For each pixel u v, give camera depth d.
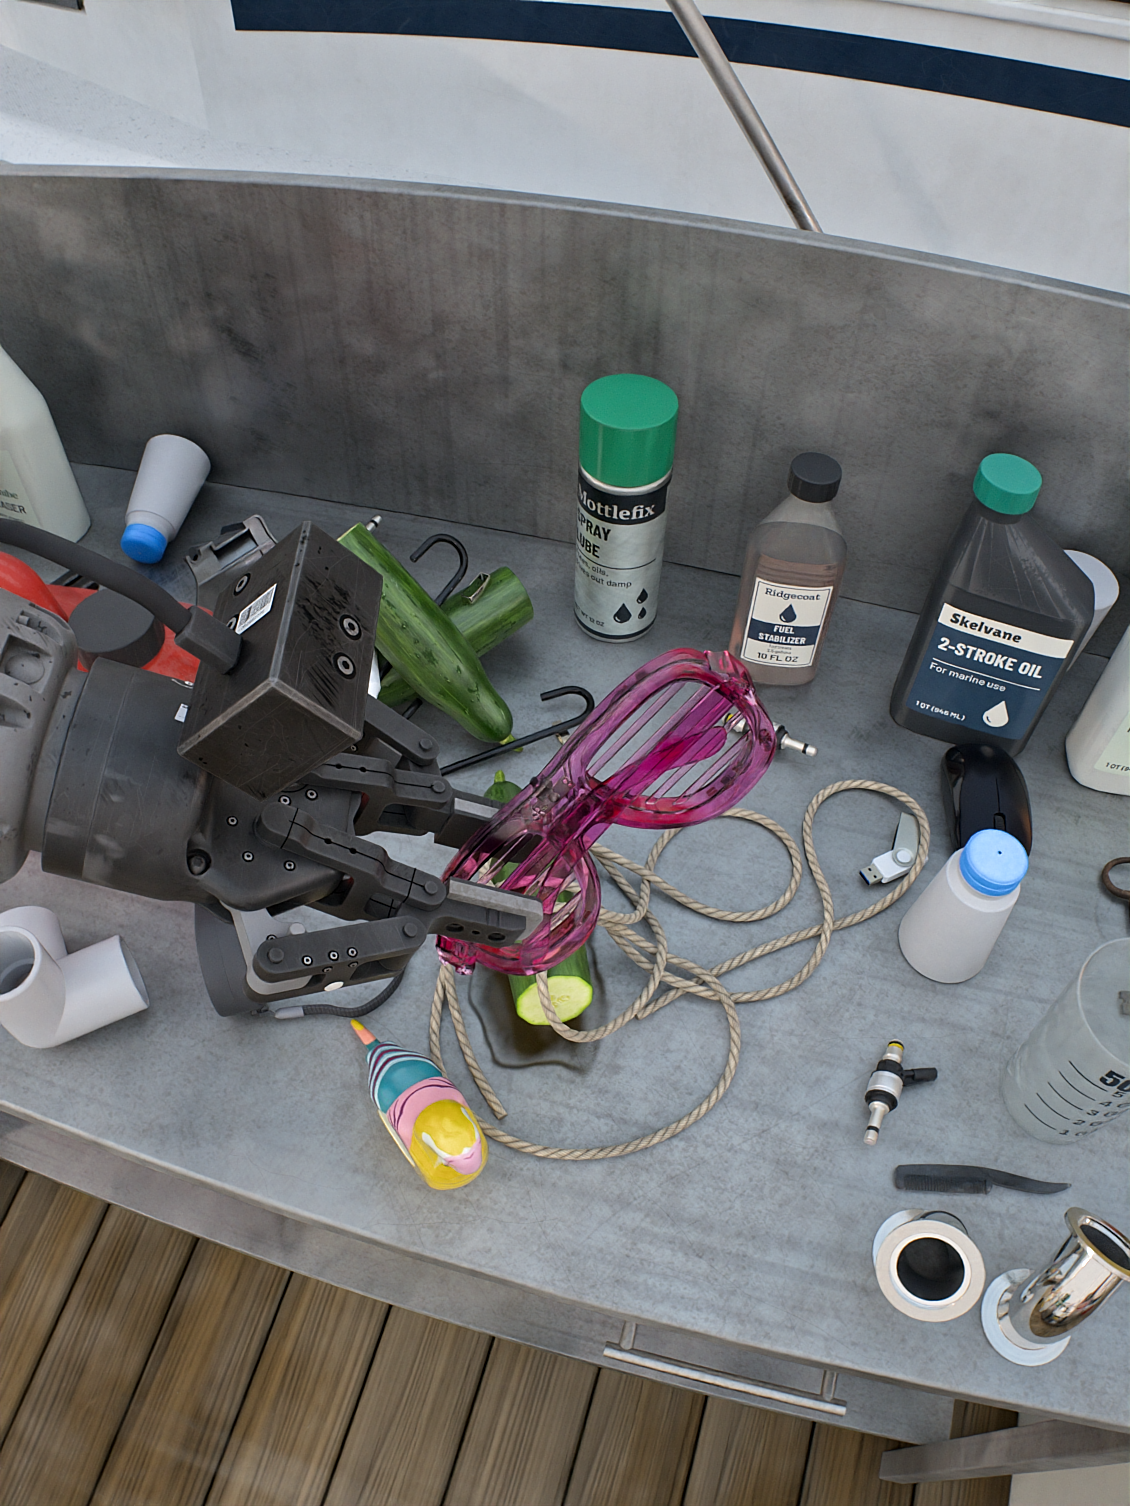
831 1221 0.587
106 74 1.454
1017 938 0.689
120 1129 0.627
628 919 0.664
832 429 0.754
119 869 0.338
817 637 0.777
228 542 0.827
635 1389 1.294
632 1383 1.299
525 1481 1.229
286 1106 0.636
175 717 0.338
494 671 0.836
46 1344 1.334
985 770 0.724
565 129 1.253
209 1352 1.326
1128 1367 0.526
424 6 1.170
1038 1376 0.528
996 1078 0.633
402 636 0.728
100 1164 1.321
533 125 1.260
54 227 0.795
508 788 0.730
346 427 0.886
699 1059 0.648
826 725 0.798
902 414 0.726
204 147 1.366
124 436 0.965
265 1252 1.257
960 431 0.722
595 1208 0.597
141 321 0.852
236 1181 0.608
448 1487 1.258
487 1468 1.240
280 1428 1.269
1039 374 0.668
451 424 0.854
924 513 0.786
